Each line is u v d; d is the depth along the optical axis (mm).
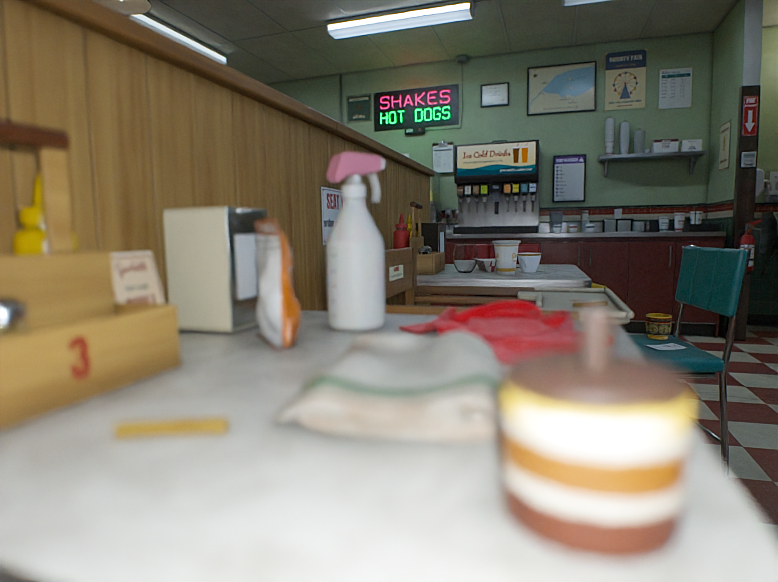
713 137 4362
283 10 3896
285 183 1180
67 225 495
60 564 211
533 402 218
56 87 620
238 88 966
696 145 4345
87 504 260
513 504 236
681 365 1535
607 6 3878
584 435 204
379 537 231
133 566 210
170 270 737
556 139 4890
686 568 202
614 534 205
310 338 683
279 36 4415
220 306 716
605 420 201
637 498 204
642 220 4735
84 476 292
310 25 4197
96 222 689
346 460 311
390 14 3935
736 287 1499
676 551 214
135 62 741
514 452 233
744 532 225
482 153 4485
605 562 209
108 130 699
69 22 633
